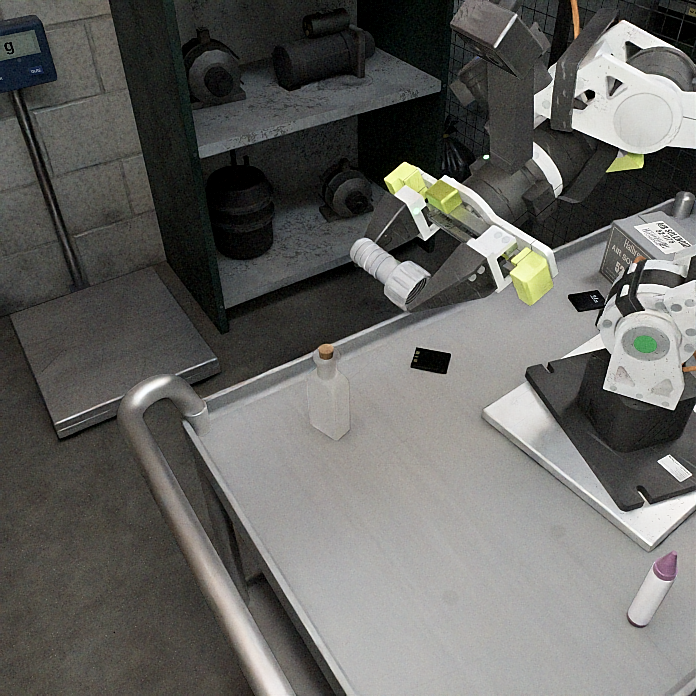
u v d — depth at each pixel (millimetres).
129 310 2051
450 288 481
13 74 1707
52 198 1961
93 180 2069
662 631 529
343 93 1922
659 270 570
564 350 766
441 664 513
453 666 512
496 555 580
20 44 1677
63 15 1773
